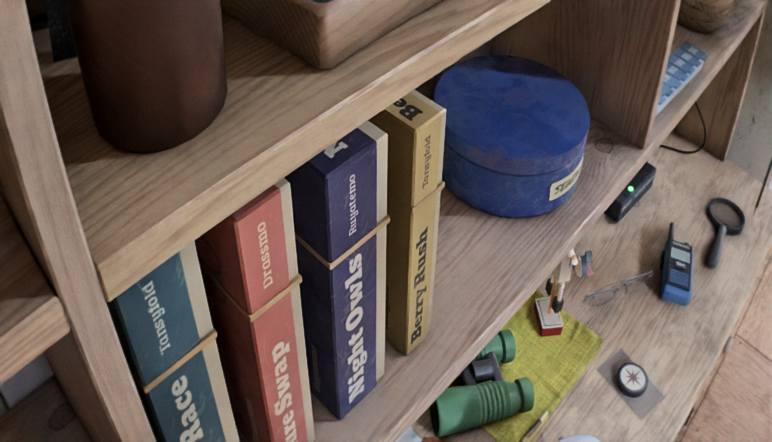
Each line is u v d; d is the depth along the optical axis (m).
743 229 1.191
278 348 0.422
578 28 0.767
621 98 0.763
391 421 0.530
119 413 0.290
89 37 0.261
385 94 0.345
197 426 0.390
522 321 1.044
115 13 0.252
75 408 0.486
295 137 0.307
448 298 0.616
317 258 0.437
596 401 0.946
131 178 0.285
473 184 0.679
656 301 1.073
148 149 0.293
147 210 0.272
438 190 0.492
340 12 0.328
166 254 0.275
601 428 0.915
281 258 0.387
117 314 0.312
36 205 0.216
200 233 0.286
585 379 0.972
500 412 0.896
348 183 0.407
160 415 0.360
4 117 0.193
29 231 0.238
